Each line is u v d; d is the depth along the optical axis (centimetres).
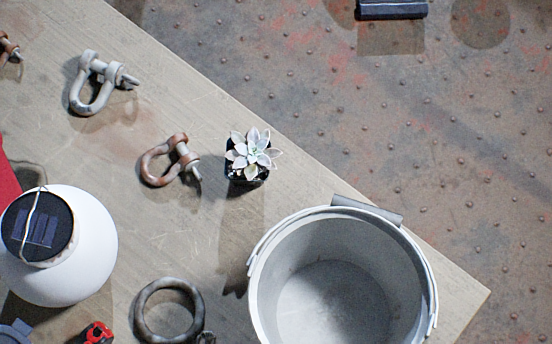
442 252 215.9
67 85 135.7
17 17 139.3
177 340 122.4
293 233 112.4
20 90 135.4
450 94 228.9
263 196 130.4
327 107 227.7
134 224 128.9
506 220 218.5
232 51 232.4
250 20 235.3
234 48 232.7
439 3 237.2
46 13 139.5
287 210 129.7
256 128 133.7
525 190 221.0
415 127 226.1
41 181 130.8
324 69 231.0
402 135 225.4
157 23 234.9
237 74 230.4
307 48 232.8
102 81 136.0
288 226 111.4
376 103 228.1
